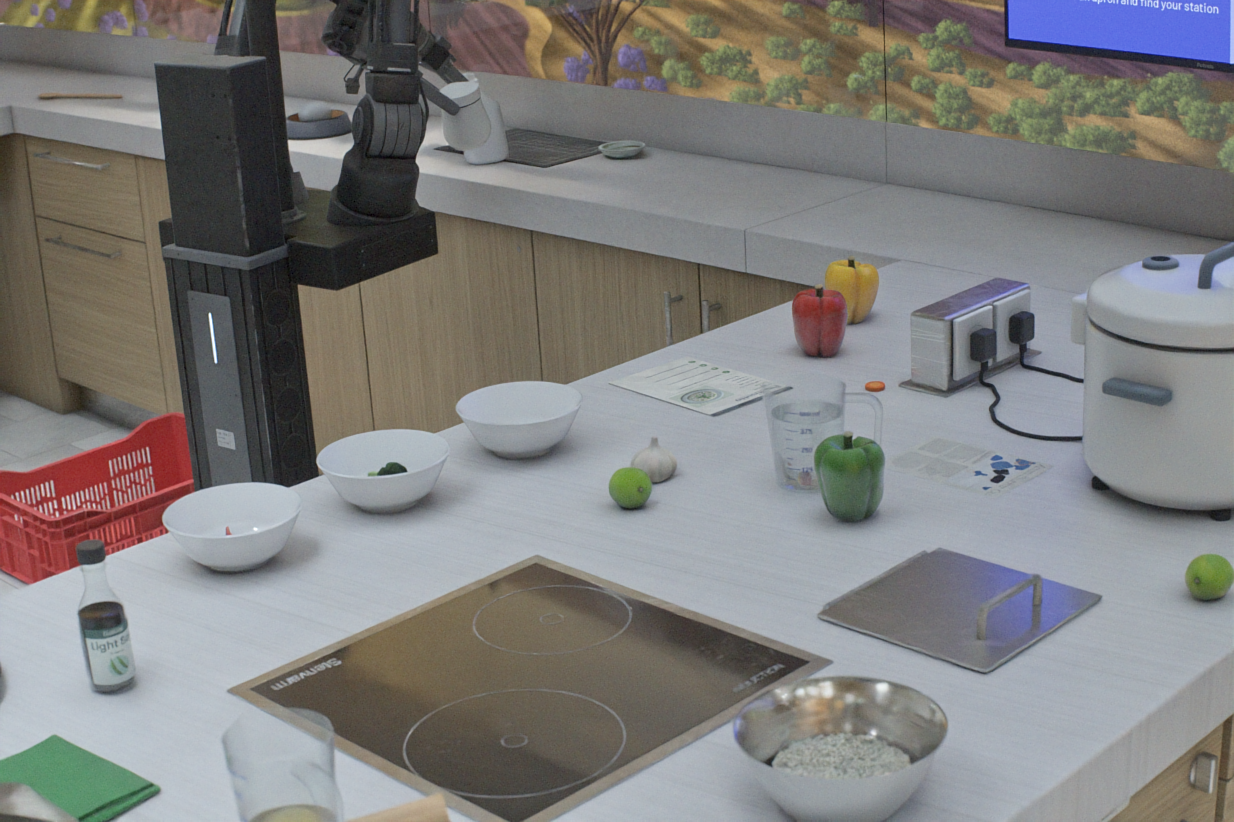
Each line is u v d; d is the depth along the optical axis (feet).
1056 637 6.290
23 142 17.544
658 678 6.199
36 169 17.492
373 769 5.772
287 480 11.363
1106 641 6.234
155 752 5.928
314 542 7.426
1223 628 6.249
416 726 5.991
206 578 7.162
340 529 7.533
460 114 12.454
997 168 11.652
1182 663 6.046
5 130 17.448
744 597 6.745
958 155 11.834
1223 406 6.876
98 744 5.991
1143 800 6.089
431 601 6.846
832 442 7.311
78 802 5.568
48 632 6.785
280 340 11.136
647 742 5.814
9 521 14.554
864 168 12.392
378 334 14.357
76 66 19.078
